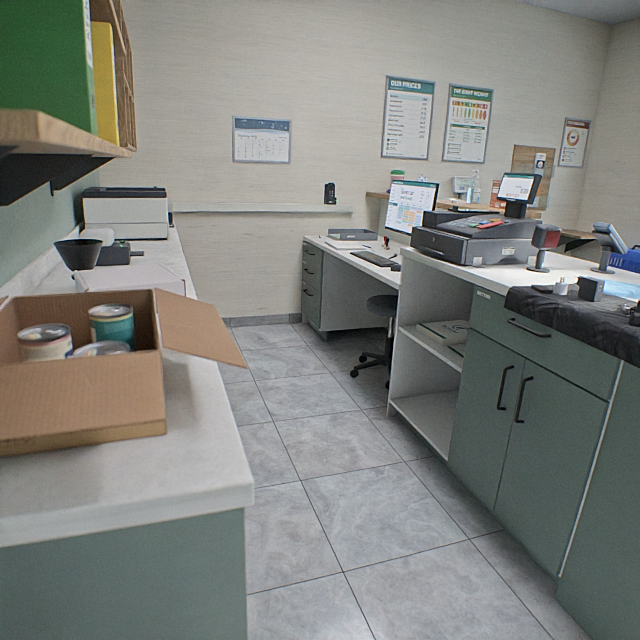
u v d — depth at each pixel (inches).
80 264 50.72
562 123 164.78
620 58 156.84
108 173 124.06
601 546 49.22
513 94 154.95
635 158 155.43
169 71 120.97
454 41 142.73
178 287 46.54
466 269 69.64
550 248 69.10
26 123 15.24
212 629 24.56
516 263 74.81
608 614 48.46
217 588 23.74
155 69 119.77
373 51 136.02
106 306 33.46
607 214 167.88
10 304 31.31
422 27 138.24
